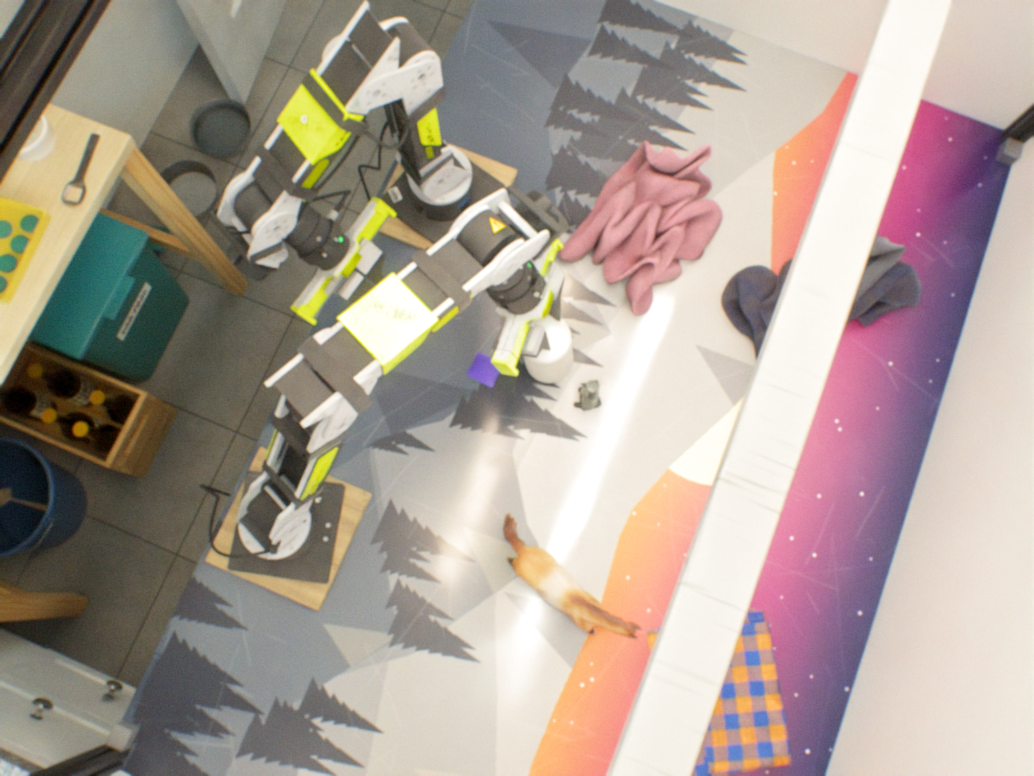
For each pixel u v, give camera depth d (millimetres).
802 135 1402
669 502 1265
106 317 1863
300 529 1142
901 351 1321
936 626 1052
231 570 1210
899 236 1364
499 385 1302
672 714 427
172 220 1790
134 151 1566
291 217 1026
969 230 1368
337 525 1229
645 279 1271
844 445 1287
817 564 1247
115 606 2089
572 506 1262
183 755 1179
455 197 1268
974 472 1113
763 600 1235
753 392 465
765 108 1413
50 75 543
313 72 939
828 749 1190
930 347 1323
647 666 443
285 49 2439
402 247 1351
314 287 1142
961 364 1284
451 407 1294
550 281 1053
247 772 1175
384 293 878
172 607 2090
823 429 1292
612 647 1218
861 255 484
